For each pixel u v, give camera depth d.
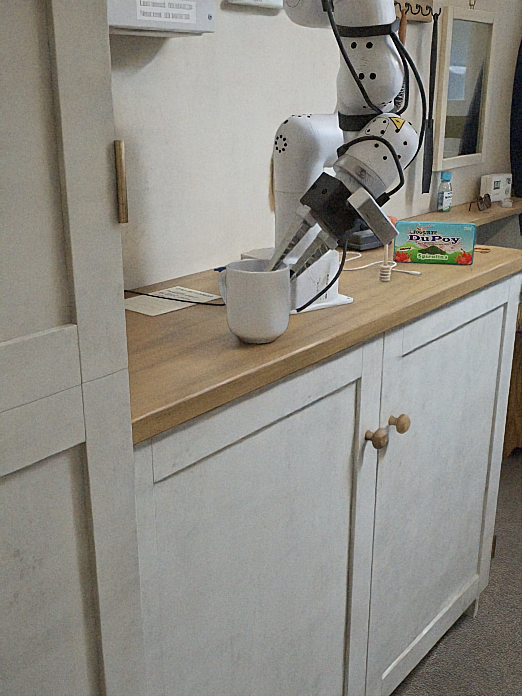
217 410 0.948
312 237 1.203
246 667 1.132
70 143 0.634
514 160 2.482
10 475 0.665
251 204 1.543
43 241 0.643
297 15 1.096
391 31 1.008
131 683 0.831
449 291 1.353
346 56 0.989
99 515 0.744
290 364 1.023
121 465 0.754
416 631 1.613
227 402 0.937
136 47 1.246
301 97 1.597
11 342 0.631
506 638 1.849
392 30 1.009
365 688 1.456
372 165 1.035
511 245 2.633
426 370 1.398
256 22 1.449
